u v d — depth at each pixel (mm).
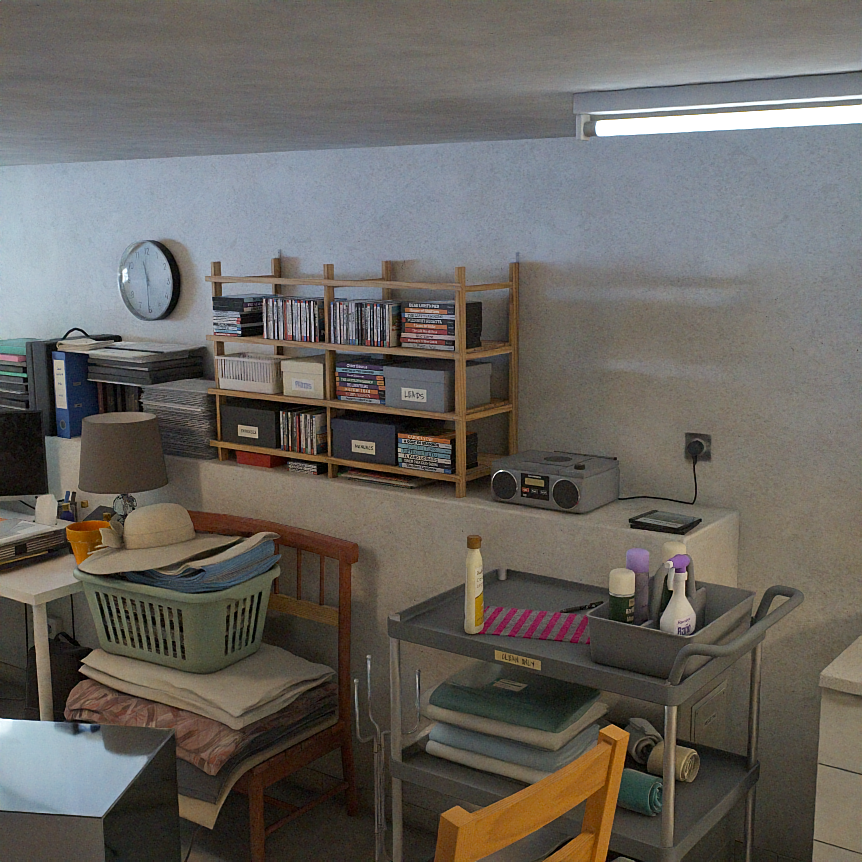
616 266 3384
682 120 2066
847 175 2975
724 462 3281
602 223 3389
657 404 3374
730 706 3360
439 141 3558
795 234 3073
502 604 3065
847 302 3022
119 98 2179
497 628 2877
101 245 4671
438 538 3450
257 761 3349
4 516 4552
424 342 3440
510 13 1295
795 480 3171
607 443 3486
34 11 1254
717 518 3184
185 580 3428
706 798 2792
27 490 4408
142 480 3891
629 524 3132
